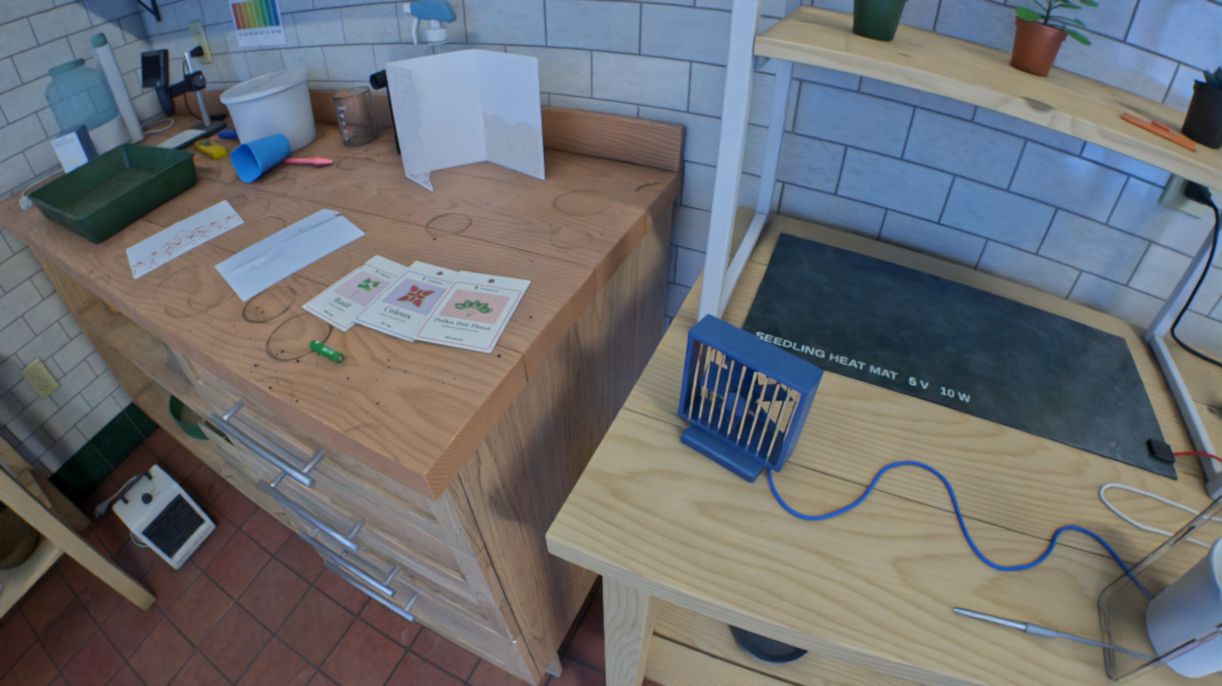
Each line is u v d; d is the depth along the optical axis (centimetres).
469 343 50.3
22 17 80.4
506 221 67.7
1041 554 35.2
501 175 78.1
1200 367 51.3
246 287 57.7
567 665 107.8
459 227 66.7
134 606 105.8
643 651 59.8
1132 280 58.1
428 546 61.0
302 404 44.4
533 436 58.5
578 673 106.5
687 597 35.5
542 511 67.6
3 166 87.9
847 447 44.2
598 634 113.4
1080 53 46.5
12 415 102.8
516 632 71.8
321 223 68.7
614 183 75.9
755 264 64.5
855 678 78.3
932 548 36.6
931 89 31.3
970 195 63.6
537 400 56.9
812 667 80.4
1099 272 60.1
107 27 100.3
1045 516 37.8
